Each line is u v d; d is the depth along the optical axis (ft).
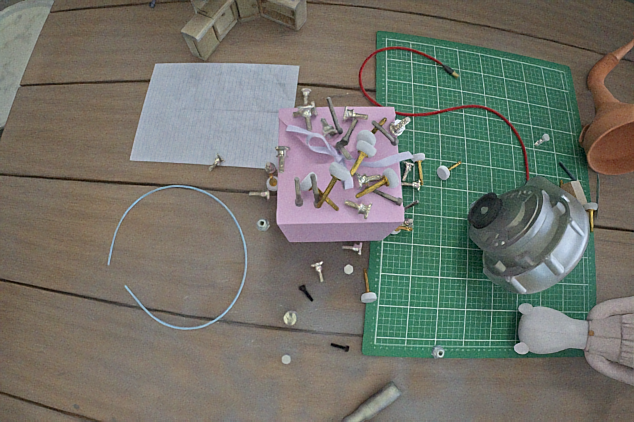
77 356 1.678
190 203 1.852
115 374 1.661
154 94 1.993
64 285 1.760
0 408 1.603
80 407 1.618
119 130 1.953
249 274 1.773
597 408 1.583
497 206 1.539
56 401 1.622
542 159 1.880
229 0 1.866
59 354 1.678
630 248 1.773
